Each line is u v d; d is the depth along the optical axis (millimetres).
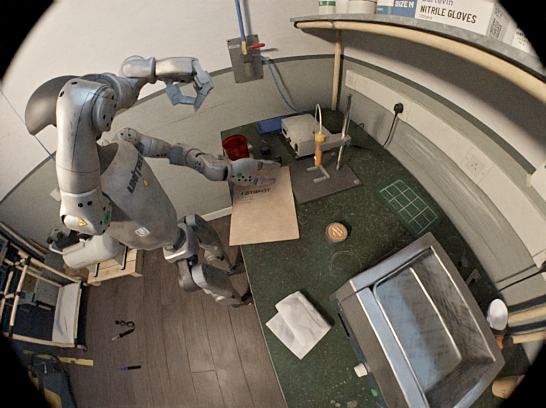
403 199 557
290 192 612
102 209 220
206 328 1015
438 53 332
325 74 870
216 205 1447
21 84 276
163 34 500
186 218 689
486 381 98
